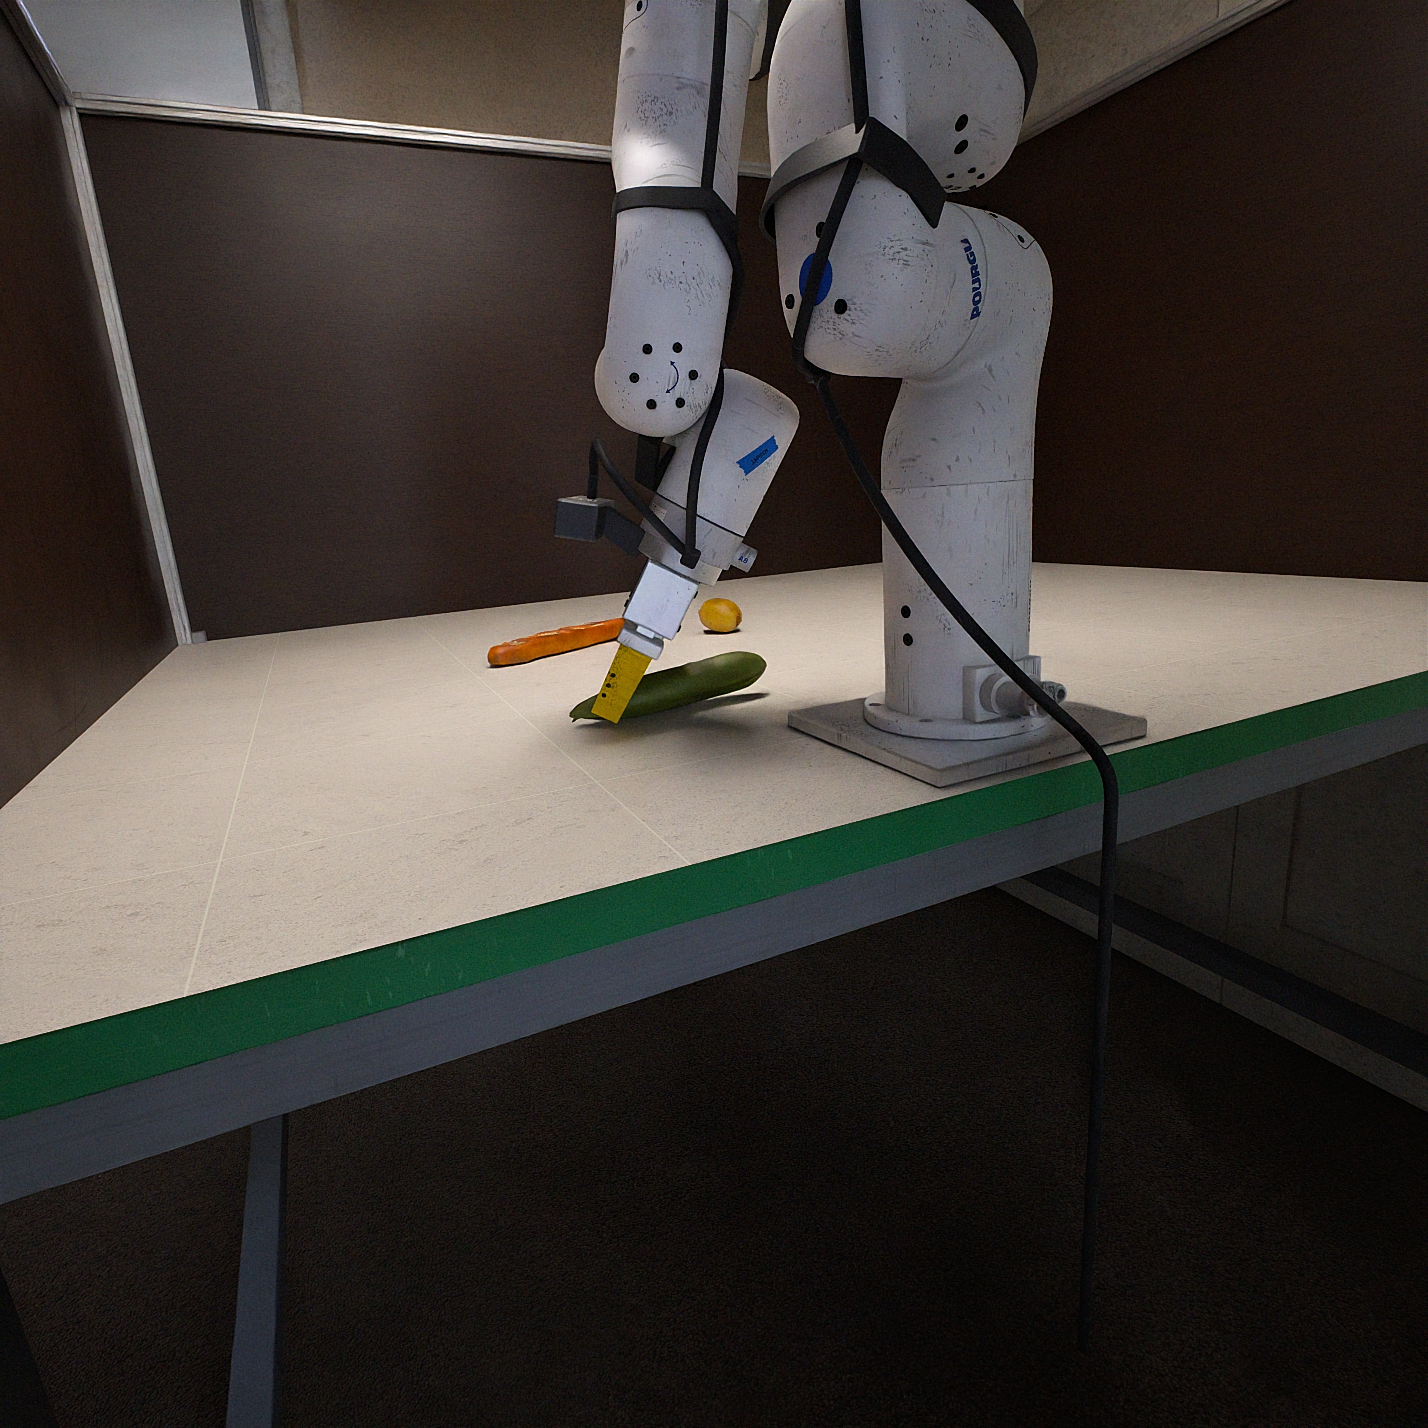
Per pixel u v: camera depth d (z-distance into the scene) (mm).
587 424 1582
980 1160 1297
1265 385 1236
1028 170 1546
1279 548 1257
